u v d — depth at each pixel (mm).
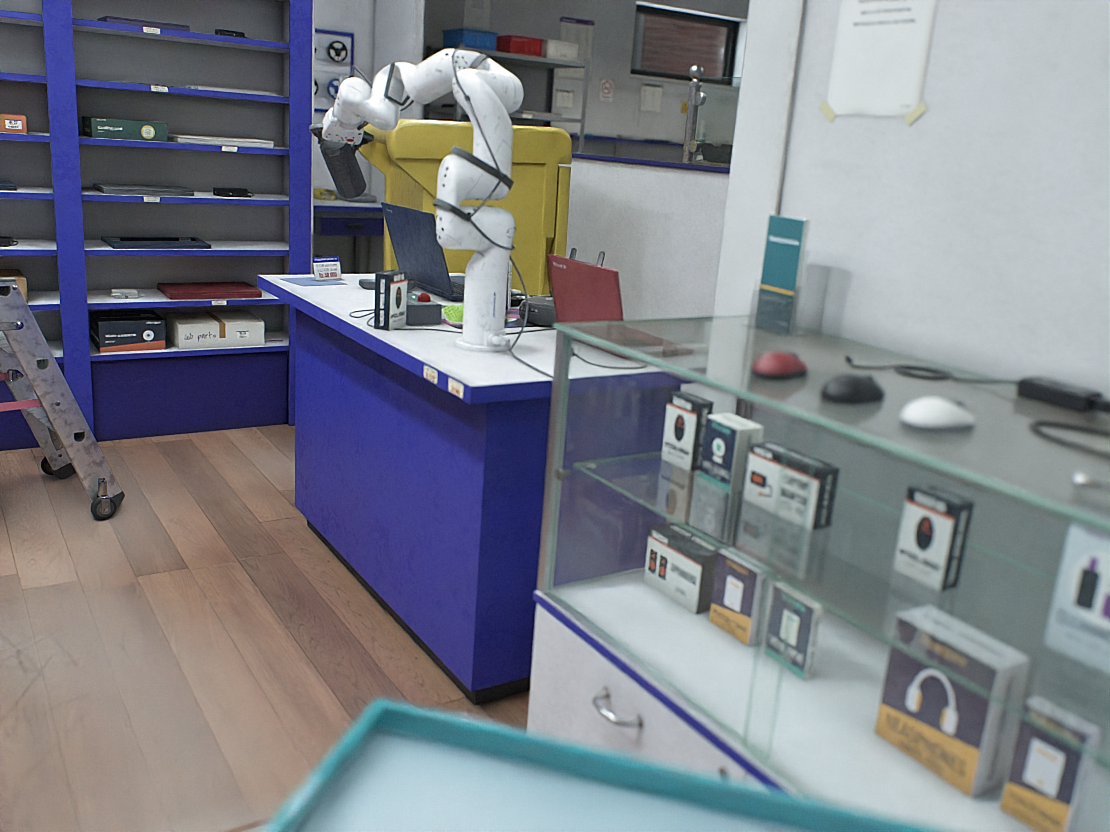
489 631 2188
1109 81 1405
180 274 4101
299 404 3058
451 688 2323
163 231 4021
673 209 4004
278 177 4214
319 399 2897
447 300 2819
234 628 2520
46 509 3163
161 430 3950
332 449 2838
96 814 1824
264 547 3005
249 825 1826
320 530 2988
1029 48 1500
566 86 7224
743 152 2013
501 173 2105
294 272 4044
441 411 2212
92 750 2004
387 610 2664
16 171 3687
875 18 1728
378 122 2362
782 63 1904
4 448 3657
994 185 1567
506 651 2229
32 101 3656
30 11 3580
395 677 2352
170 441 3899
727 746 1464
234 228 4170
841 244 1835
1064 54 1456
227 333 3998
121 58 3776
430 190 3583
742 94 2002
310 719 2162
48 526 3038
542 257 3787
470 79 2073
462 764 899
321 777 817
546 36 7031
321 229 5952
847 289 1832
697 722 1519
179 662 2346
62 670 2277
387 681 2332
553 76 7107
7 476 3413
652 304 4170
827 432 1260
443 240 2123
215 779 1944
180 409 3969
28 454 3639
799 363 1472
